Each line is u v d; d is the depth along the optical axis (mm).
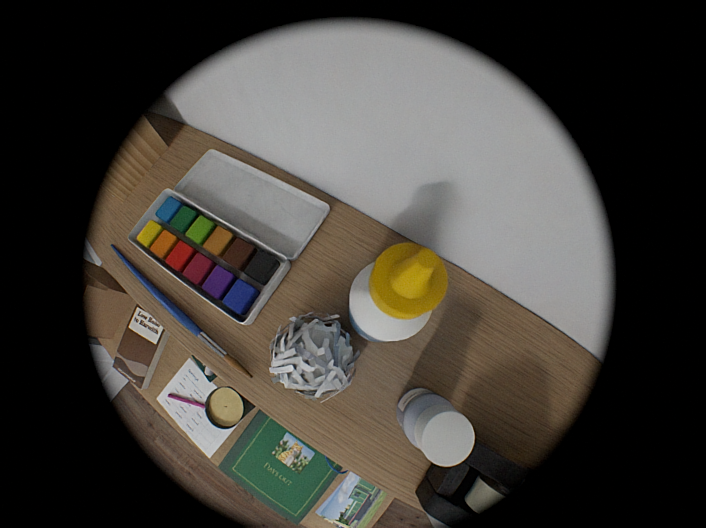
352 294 128
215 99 189
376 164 161
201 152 251
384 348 193
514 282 183
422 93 100
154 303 203
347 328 197
